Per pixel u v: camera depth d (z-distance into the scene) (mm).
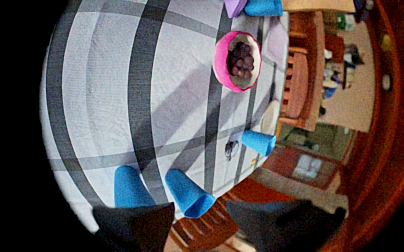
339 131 4092
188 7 163
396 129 451
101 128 95
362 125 1229
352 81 1276
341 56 1308
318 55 1076
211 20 210
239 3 205
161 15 133
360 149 1416
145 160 158
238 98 336
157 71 159
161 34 146
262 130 501
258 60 282
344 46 1093
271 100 486
